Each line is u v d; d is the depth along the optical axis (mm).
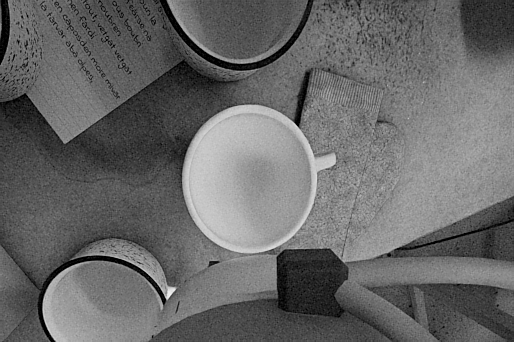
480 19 306
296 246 341
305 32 287
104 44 266
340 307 65
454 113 336
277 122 265
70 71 269
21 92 259
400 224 374
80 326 317
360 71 306
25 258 320
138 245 325
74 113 280
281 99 304
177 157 308
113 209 316
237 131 291
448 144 347
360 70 305
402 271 65
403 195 361
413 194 362
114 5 258
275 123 270
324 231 340
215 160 306
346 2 283
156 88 284
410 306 1441
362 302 62
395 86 316
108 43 266
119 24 263
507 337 848
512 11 308
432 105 329
